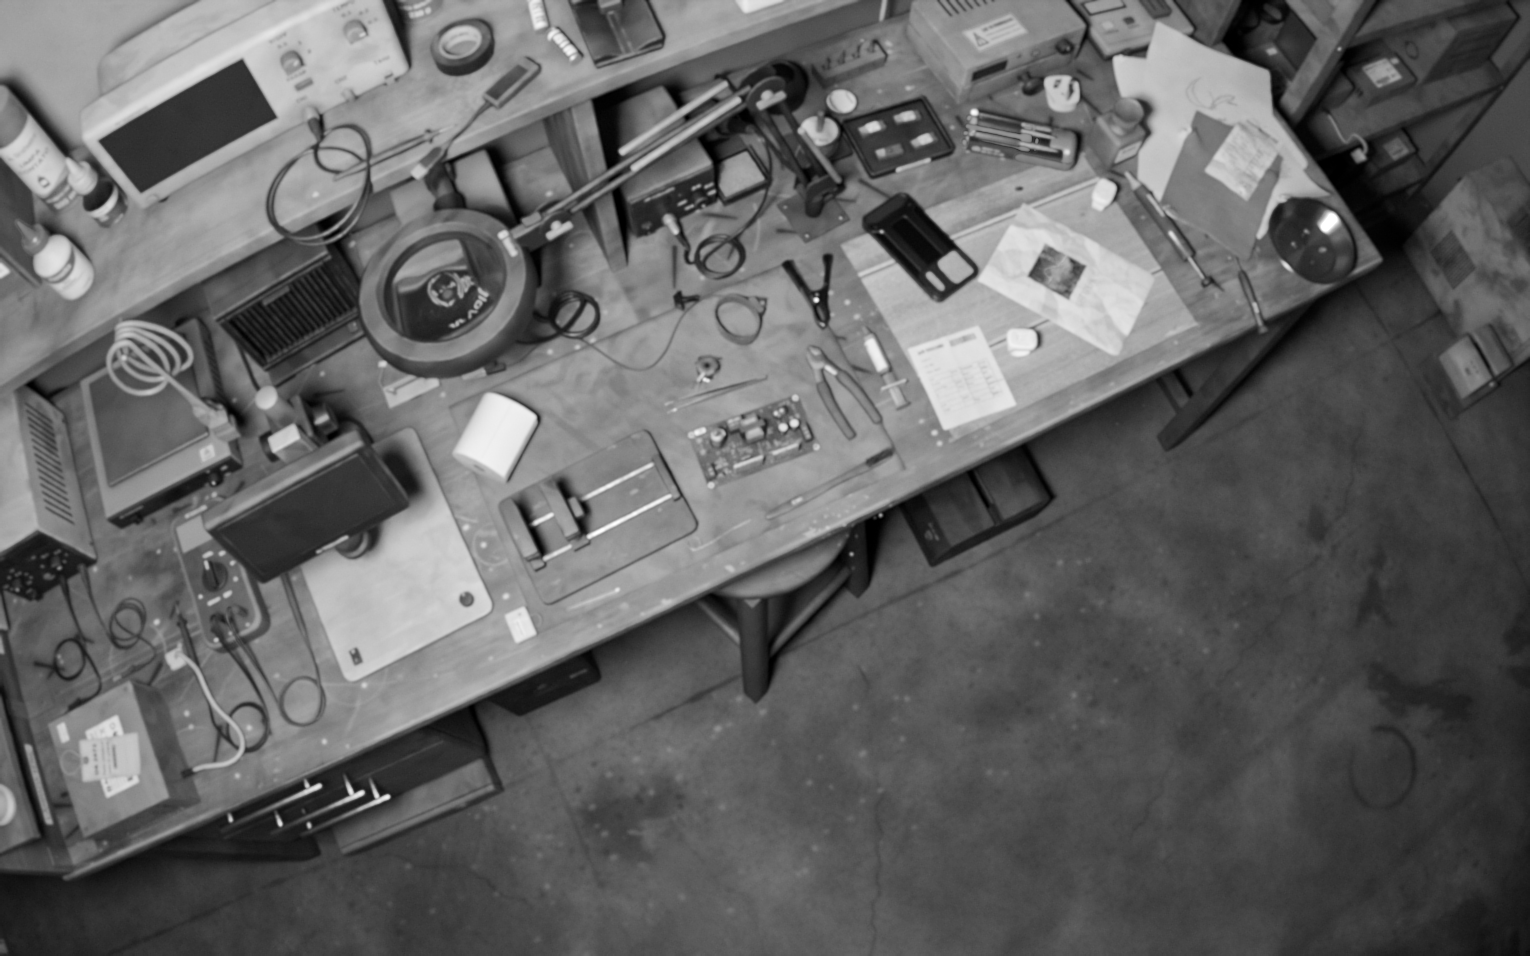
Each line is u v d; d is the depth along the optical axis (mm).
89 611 1266
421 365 1070
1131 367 1360
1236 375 1844
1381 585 2139
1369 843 1975
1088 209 1426
